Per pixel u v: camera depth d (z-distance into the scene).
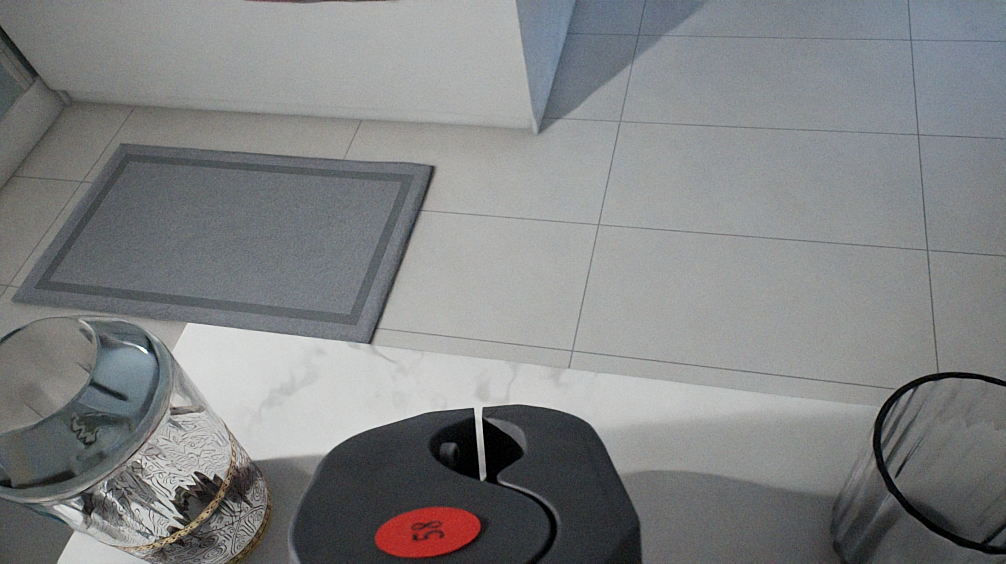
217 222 1.732
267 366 0.454
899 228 1.503
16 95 1.919
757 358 1.382
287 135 1.880
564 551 0.129
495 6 1.509
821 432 0.389
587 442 0.174
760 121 1.712
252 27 1.682
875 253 1.478
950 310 1.390
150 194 1.808
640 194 1.635
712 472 0.384
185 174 1.828
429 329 1.506
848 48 1.807
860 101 1.707
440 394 0.429
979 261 1.440
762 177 1.620
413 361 0.443
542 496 0.149
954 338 1.358
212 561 0.371
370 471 0.167
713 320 1.438
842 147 1.639
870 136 1.646
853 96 1.719
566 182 1.681
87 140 1.958
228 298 1.597
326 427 0.426
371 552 0.133
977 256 1.446
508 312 1.505
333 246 1.650
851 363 1.354
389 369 0.442
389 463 0.170
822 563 0.354
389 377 0.439
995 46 1.750
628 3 2.008
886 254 1.473
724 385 1.360
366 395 0.434
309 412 0.433
